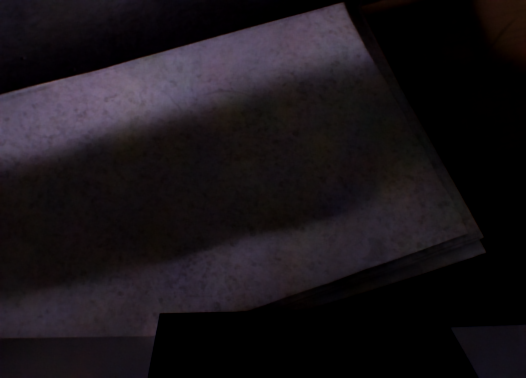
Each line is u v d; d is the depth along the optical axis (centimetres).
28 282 47.4
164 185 50.2
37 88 52.3
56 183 49.7
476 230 50.7
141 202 49.7
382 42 57.9
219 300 47.7
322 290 48.6
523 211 53.8
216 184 50.4
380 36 58.1
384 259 49.4
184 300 47.6
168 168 50.6
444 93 56.7
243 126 52.0
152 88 52.6
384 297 50.1
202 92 52.8
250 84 53.3
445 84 57.0
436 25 58.8
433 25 58.8
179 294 47.7
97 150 50.7
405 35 58.3
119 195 49.7
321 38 54.8
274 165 51.2
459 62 57.7
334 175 51.2
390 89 54.0
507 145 55.5
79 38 53.9
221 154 51.1
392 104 53.4
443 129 55.6
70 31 53.2
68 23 52.6
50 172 50.0
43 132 51.0
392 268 49.4
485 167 54.8
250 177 50.8
